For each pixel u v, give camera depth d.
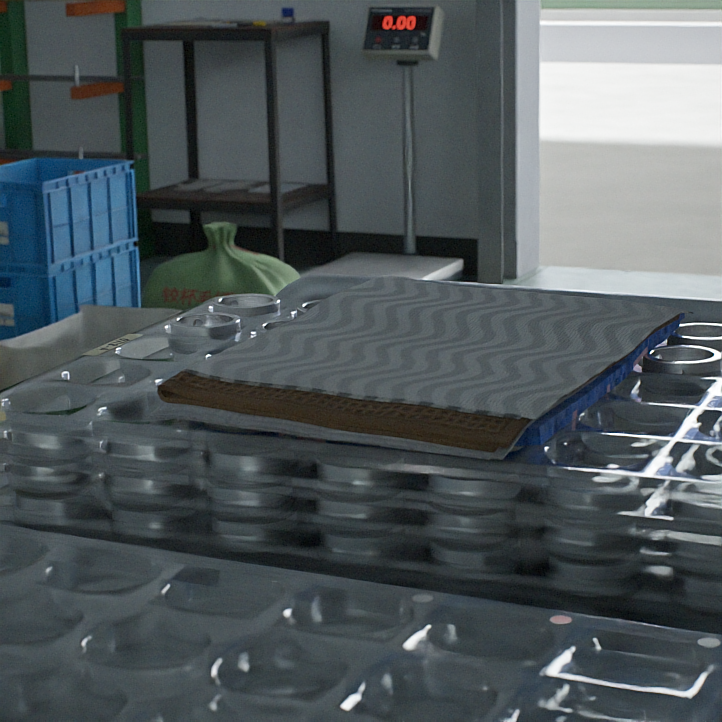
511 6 5.720
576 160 8.824
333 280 1.241
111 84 6.144
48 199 4.344
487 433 0.752
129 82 5.828
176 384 0.822
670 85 12.699
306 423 0.788
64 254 4.432
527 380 0.809
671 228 6.837
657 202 7.469
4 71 6.448
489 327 0.906
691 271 5.998
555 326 0.899
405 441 0.764
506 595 0.761
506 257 5.928
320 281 1.245
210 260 4.392
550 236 6.716
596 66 14.467
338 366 0.841
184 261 4.404
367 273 5.602
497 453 0.745
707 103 11.419
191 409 0.816
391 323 0.922
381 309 0.942
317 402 0.794
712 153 8.989
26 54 6.499
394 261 5.791
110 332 4.105
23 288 4.411
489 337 0.892
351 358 0.856
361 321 0.927
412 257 5.854
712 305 1.135
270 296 1.063
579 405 0.807
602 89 12.492
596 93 12.212
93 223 4.544
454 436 0.754
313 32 5.854
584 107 11.313
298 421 0.790
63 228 4.418
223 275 4.323
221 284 4.309
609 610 0.742
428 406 0.779
